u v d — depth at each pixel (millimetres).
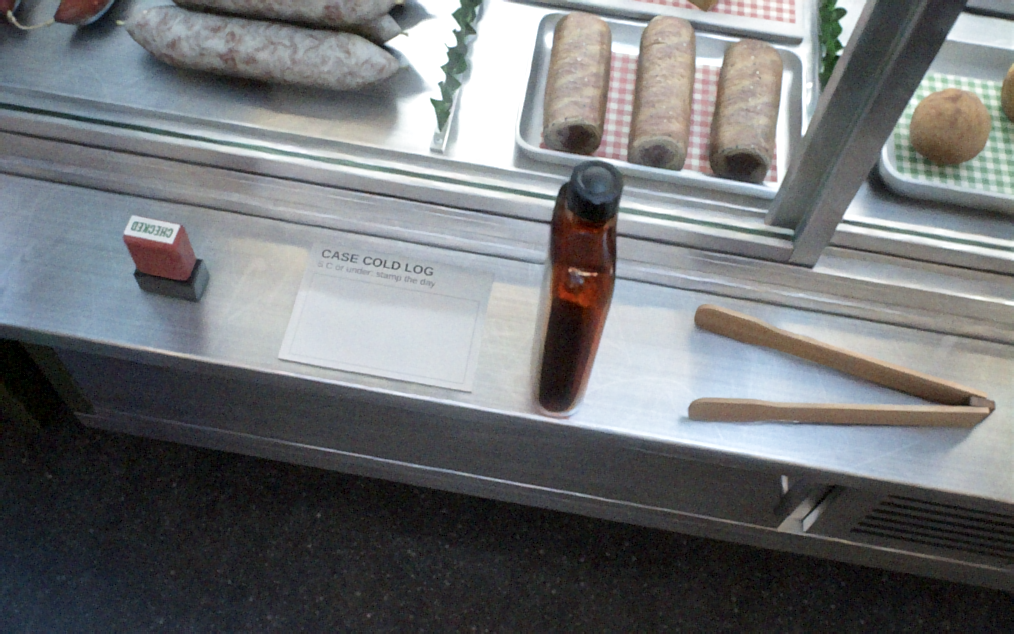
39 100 790
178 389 1105
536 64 831
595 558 1309
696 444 704
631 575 1301
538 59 835
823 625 1282
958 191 767
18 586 1250
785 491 1007
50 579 1256
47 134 758
